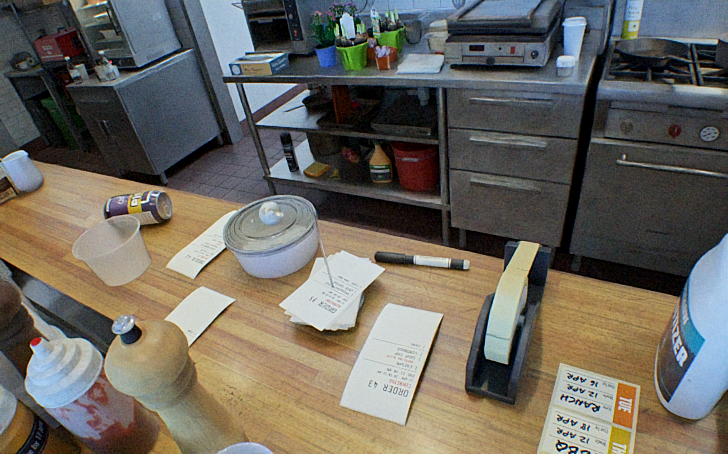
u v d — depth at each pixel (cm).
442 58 178.6
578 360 46.5
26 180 107.9
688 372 35.9
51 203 102.3
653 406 40.8
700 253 153.6
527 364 47.3
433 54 192.2
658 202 151.0
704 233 148.5
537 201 180.0
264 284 65.5
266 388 50.8
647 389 42.3
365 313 57.5
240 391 51.0
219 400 50.5
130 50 294.3
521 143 165.2
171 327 31.0
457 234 233.0
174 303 65.5
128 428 43.2
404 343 51.0
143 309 65.6
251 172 332.3
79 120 432.9
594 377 44.4
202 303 63.6
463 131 177.6
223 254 73.3
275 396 49.7
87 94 306.5
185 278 69.9
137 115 303.0
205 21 327.6
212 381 52.8
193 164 363.5
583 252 182.1
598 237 174.1
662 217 153.4
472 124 173.6
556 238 186.2
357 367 49.6
